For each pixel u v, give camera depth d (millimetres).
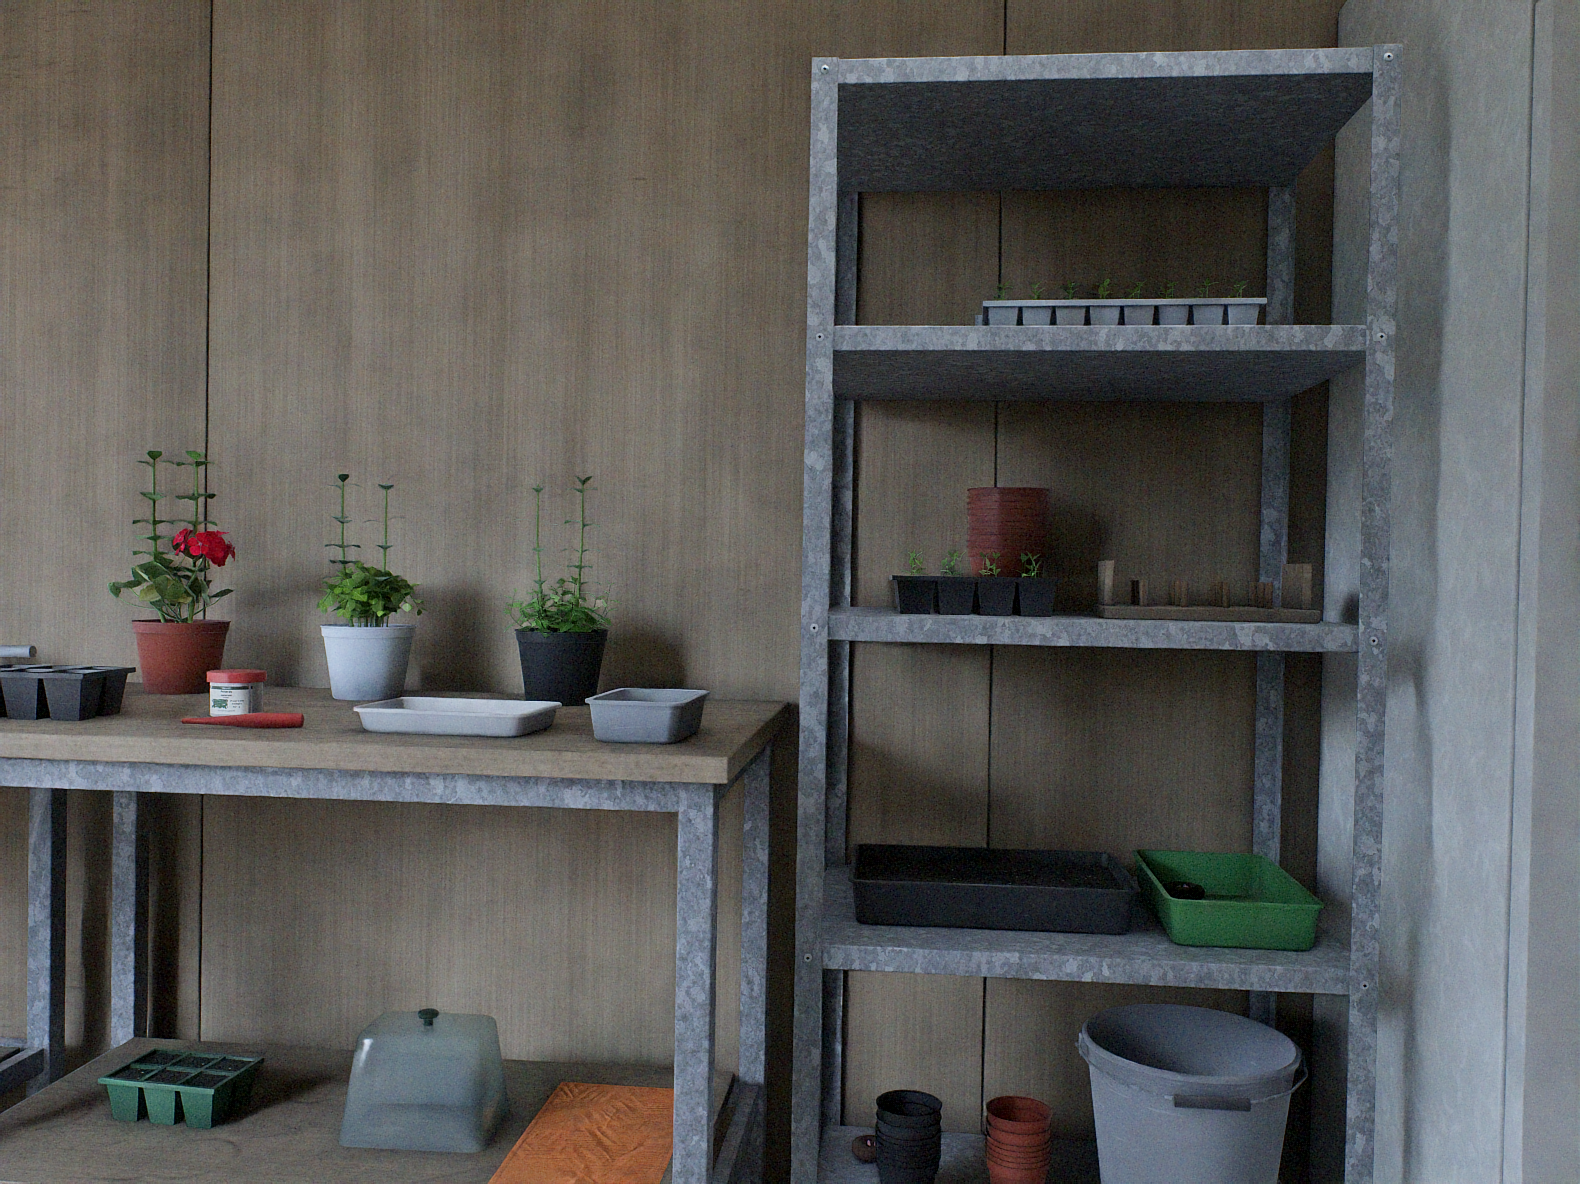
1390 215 1497
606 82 2068
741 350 2051
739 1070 1987
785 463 2046
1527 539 1298
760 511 2052
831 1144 1965
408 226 2105
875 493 2032
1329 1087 1873
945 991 2032
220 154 2137
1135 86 1558
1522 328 1314
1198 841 1988
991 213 2008
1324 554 1963
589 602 2083
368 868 2128
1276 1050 1766
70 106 2164
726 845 2065
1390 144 1496
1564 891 1277
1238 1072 1819
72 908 2183
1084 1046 1742
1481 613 1393
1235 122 1674
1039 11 1996
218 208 2139
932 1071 2035
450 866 2113
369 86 2109
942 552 2023
